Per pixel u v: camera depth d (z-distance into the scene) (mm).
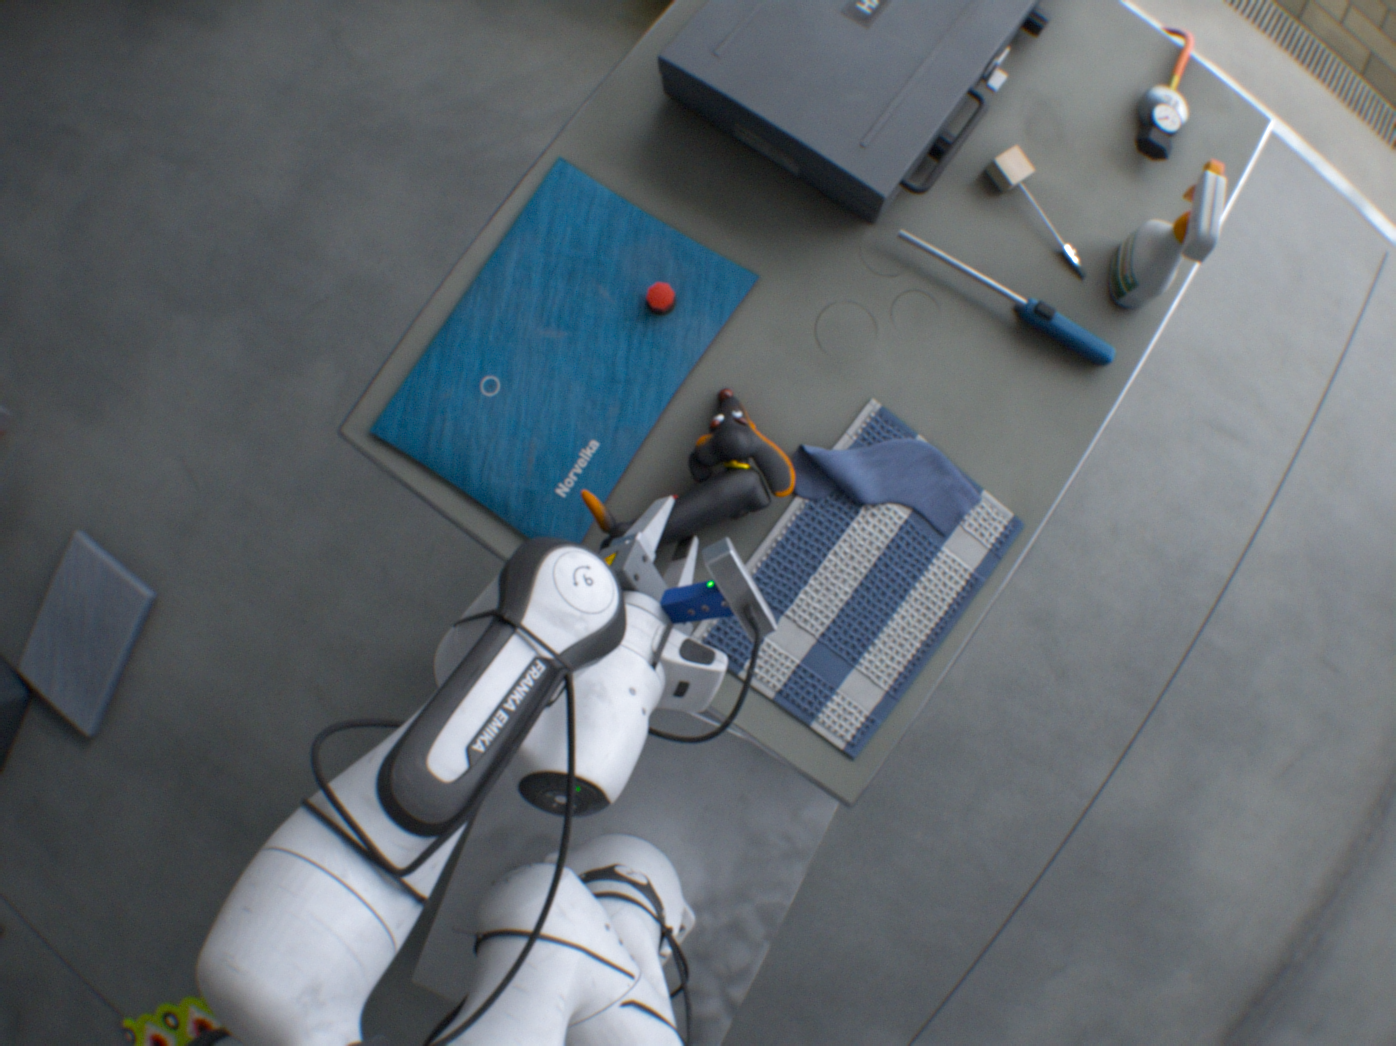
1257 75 1800
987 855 1744
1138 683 1755
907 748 1751
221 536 1759
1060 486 1063
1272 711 1754
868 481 1053
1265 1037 1730
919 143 976
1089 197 1075
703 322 1058
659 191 1073
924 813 1747
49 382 1769
